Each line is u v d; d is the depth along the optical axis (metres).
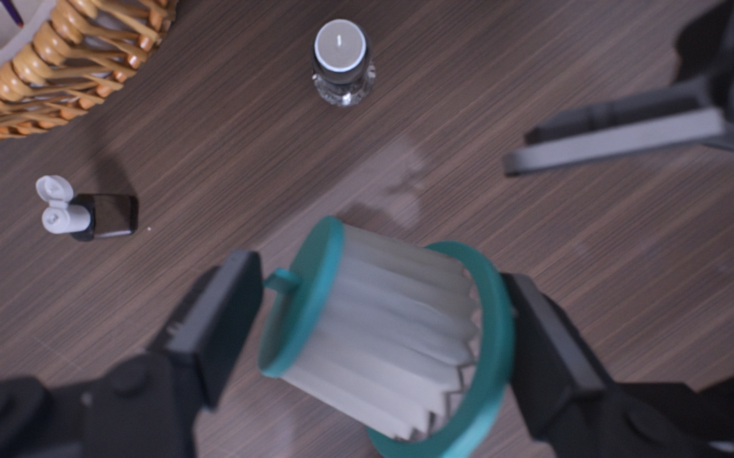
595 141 0.068
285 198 0.322
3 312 0.336
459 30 0.308
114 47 0.215
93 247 0.330
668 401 0.081
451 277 0.091
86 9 0.163
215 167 0.322
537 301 0.079
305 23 0.311
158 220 0.326
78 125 0.322
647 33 0.305
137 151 0.323
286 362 0.074
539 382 0.069
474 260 0.097
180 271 0.329
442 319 0.081
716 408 0.078
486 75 0.310
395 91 0.313
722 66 0.064
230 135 0.319
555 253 0.320
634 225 0.316
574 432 0.060
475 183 0.317
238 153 0.320
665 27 0.304
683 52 0.075
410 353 0.079
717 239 0.315
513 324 0.080
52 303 0.334
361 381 0.080
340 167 0.319
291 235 0.324
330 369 0.078
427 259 0.097
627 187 0.314
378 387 0.081
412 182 0.318
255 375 0.335
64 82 0.207
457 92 0.312
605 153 0.068
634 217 0.316
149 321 0.333
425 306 0.082
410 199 0.320
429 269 0.090
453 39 0.309
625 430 0.052
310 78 0.314
